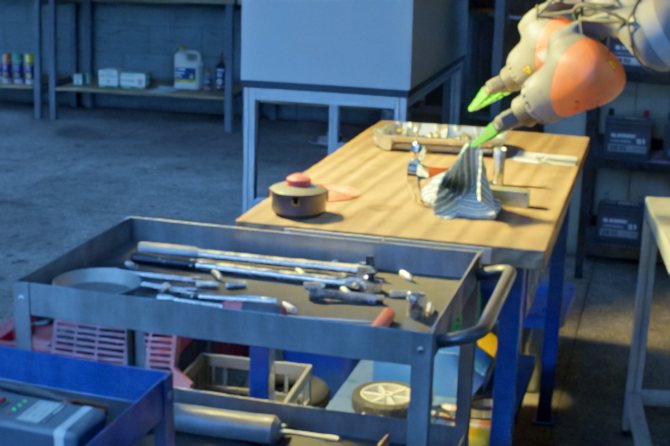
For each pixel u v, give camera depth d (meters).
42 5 8.021
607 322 4.361
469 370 2.195
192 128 7.907
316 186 2.382
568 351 4.066
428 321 1.920
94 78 8.513
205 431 2.251
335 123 6.344
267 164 6.868
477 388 3.134
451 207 2.446
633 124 4.763
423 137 3.038
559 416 3.531
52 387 1.621
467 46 7.356
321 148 7.352
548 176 2.799
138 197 6.042
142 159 6.930
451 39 5.658
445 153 3.025
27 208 5.775
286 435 2.289
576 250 4.859
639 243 4.872
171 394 1.558
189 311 1.822
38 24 7.998
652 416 3.527
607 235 4.908
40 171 6.576
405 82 4.800
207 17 8.298
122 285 2.008
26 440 1.403
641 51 2.063
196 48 8.376
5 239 5.234
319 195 2.353
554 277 3.358
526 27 2.718
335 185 2.648
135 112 8.473
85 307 1.872
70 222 5.542
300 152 7.219
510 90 2.868
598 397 3.673
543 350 3.419
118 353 2.837
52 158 6.915
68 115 8.322
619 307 4.531
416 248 2.163
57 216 5.642
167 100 8.533
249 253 2.257
